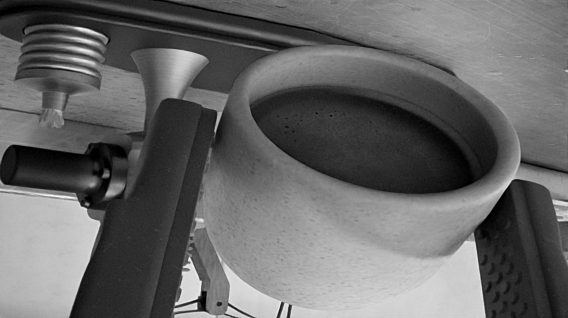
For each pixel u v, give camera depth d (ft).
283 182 0.459
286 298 0.544
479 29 1.080
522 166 2.314
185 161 0.459
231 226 0.520
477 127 0.560
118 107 1.876
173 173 0.447
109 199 1.073
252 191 0.482
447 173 0.551
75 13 1.006
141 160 0.466
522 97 1.486
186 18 1.052
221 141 0.506
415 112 0.601
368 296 0.530
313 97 0.591
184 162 0.458
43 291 2.245
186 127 0.480
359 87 0.605
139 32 1.065
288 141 0.543
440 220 0.465
